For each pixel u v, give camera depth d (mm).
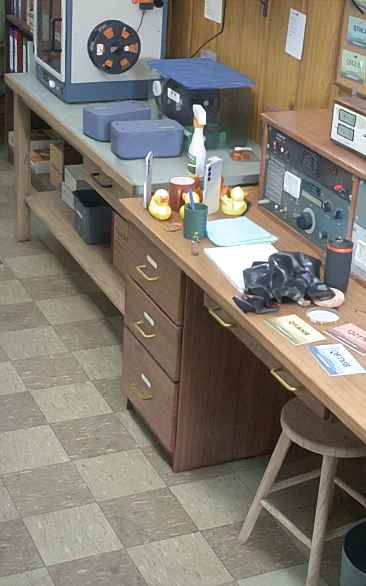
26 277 4646
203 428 3352
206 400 3312
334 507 3268
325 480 2780
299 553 3060
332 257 2815
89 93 4345
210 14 4230
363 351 2565
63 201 4887
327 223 3037
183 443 3344
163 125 3791
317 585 2941
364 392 2391
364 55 3294
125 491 3281
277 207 3289
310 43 3590
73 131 4010
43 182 5468
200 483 3341
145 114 3971
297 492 3327
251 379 3351
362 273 2906
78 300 4469
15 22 5568
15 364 3952
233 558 3024
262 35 3878
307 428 2815
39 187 5576
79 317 4328
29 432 3547
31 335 4165
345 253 2804
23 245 4962
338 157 2918
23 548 3011
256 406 3404
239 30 4034
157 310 3287
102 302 4465
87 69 4302
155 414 3412
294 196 3170
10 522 3113
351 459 3510
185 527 3138
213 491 3307
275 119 3223
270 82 3867
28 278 4638
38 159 5596
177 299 3135
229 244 3109
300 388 2527
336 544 3107
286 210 3240
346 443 2759
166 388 3299
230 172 3684
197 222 3112
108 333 4217
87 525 3121
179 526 3141
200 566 2985
